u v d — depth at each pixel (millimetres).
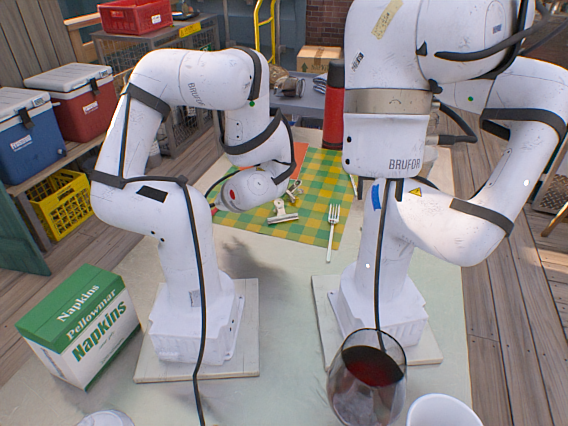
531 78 419
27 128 1744
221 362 560
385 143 314
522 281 1852
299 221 878
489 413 1330
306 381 562
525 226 2209
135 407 528
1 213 1609
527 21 303
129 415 519
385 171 321
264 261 771
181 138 3072
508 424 1298
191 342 532
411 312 559
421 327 566
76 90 2007
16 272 1882
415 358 577
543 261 1972
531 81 418
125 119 479
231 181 696
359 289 580
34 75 2157
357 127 320
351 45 303
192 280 510
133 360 587
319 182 1013
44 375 564
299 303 683
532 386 1411
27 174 1825
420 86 293
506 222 406
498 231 410
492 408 1344
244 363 569
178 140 3041
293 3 2992
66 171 2182
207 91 495
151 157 2687
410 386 555
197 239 444
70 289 540
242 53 529
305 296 696
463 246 417
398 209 460
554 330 1616
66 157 2022
